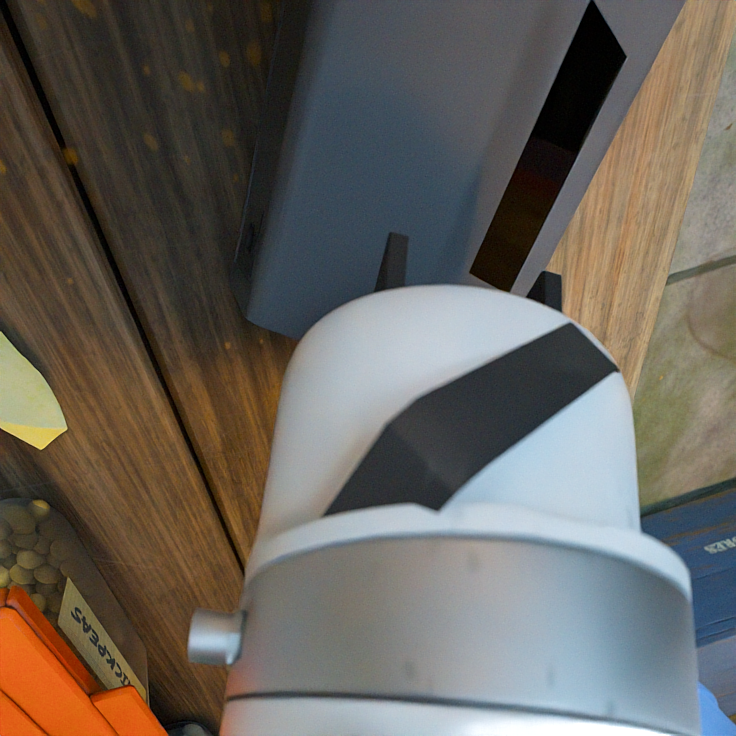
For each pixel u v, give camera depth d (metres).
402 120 0.104
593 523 0.057
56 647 0.143
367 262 0.121
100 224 0.144
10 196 0.134
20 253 0.143
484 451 0.057
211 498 0.220
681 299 1.061
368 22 0.094
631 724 0.055
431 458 0.056
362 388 0.078
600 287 0.188
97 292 0.153
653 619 0.058
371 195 0.112
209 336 0.168
